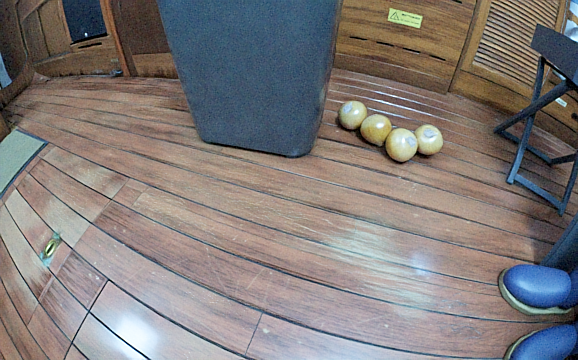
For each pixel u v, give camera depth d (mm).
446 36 721
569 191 419
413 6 695
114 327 297
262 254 409
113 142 626
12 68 1193
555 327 207
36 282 314
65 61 1075
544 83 646
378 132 571
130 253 393
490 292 339
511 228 434
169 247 409
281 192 506
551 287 256
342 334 317
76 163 564
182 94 816
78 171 541
